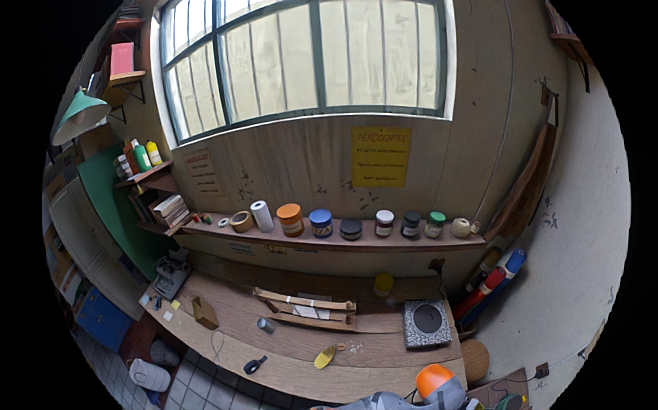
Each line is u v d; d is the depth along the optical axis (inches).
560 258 12.05
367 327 26.78
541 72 7.63
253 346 23.14
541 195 16.67
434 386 9.51
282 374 19.08
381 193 24.17
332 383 18.04
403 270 34.54
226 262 41.74
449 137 17.86
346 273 37.36
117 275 34.16
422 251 20.73
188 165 25.28
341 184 24.19
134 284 43.35
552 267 13.56
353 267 35.59
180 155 24.20
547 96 8.94
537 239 18.71
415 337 21.51
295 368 20.26
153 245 35.80
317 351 23.19
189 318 25.32
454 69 13.06
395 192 23.75
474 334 31.47
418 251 20.80
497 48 9.12
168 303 27.03
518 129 14.24
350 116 18.57
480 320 31.22
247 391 30.46
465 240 20.45
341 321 28.31
